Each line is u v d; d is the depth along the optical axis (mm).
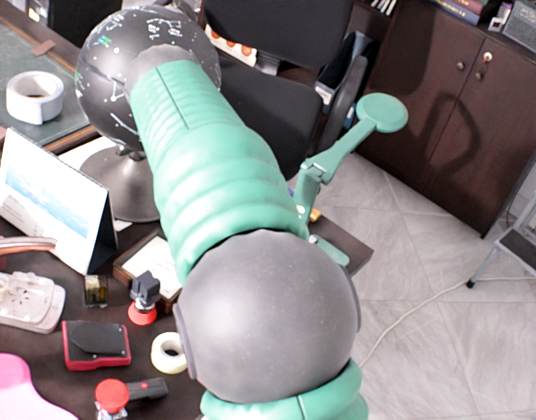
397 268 2256
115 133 938
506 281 2340
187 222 345
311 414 296
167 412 815
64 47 1423
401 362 1939
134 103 520
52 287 891
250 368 291
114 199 1065
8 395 766
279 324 289
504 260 2431
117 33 894
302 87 2016
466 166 2385
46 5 2439
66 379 813
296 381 297
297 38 1931
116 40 890
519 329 2162
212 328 295
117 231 1037
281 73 2916
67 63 1350
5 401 759
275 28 1936
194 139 369
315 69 2977
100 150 1164
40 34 1445
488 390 1925
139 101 490
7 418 742
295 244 317
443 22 2197
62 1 2466
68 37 2606
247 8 1916
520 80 2110
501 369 2003
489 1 2163
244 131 380
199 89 462
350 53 2811
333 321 300
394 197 2566
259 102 1909
